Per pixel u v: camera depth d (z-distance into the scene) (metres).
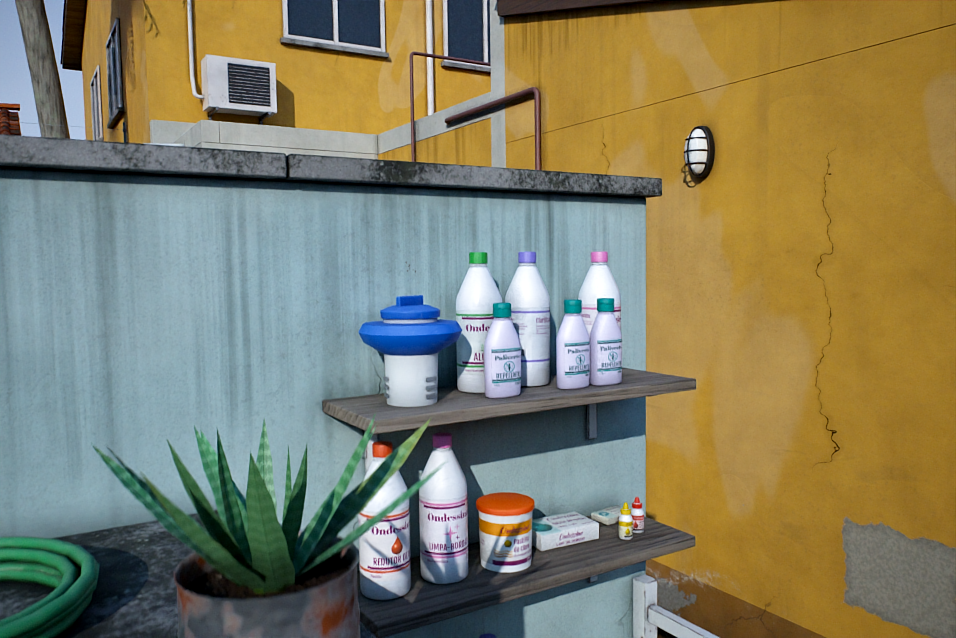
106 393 1.139
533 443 1.565
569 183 1.542
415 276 1.401
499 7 4.188
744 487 2.976
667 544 1.476
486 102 4.431
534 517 1.576
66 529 1.120
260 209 1.245
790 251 2.748
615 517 1.593
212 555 0.528
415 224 1.396
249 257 1.240
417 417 1.171
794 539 2.794
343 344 1.334
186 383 1.198
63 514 1.117
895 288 2.427
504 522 1.341
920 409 2.379
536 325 1.408
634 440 1.714
